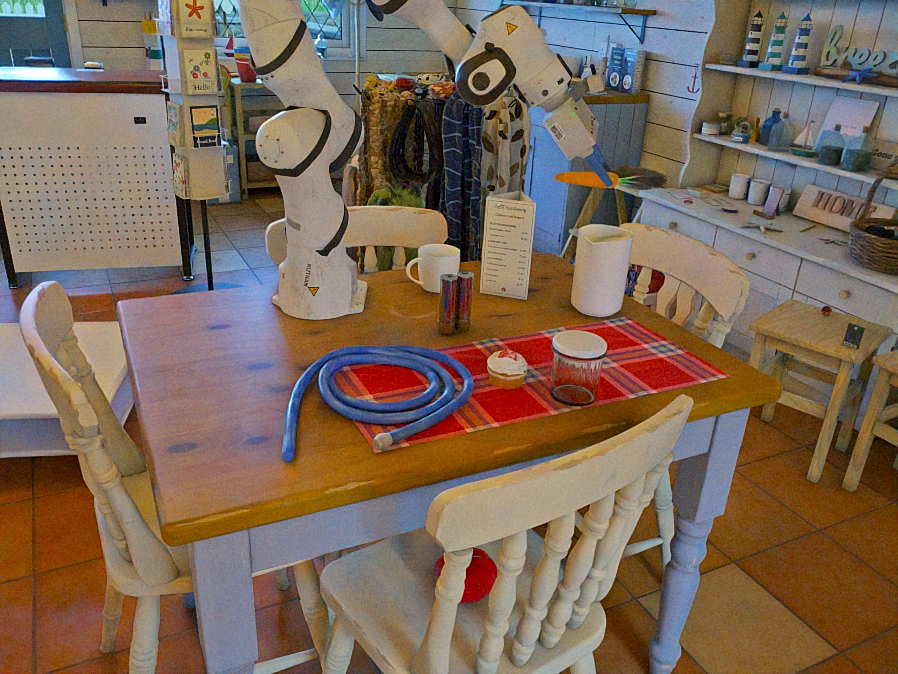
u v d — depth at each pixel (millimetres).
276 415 1140
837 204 2996
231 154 4844
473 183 2350
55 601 1786
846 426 2516
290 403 1143
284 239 1729
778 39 3019
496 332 1453
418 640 1157
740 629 1808
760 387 1299
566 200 3939
